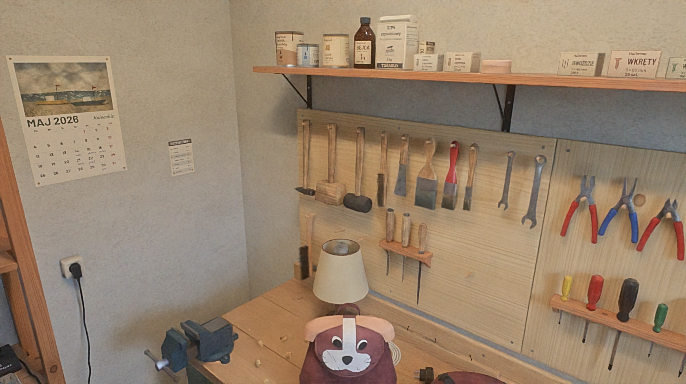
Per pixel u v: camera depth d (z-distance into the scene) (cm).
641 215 99.0
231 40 184.5
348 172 155.4
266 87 177.2
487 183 121.7
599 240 106.1
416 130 132.7
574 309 109.2
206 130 184.1
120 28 148.9
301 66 140.2
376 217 151.8
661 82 76.4
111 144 154.5
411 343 146.9
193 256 192.3
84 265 156.0
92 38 142.8
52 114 138.3
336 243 149.3
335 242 155.9
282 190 186.4
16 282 136.6
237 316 162.8
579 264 110.5
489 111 118.8
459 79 100.7
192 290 195.8
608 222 102.0
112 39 147.7
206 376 137.0
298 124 166.6
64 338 155.9
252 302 172.2
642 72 83.1
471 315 135.6
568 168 106.8
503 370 132.8
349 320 113.0
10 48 126.6
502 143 116.1
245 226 212.0
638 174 97.5
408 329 148.4
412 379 132.1
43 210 142.1
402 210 143.6
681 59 80.7
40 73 133.5
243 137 195.7
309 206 173.7
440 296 141.7
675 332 100.0
